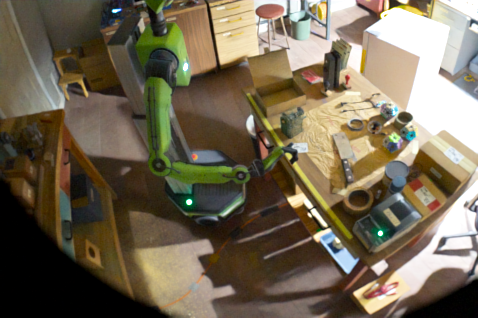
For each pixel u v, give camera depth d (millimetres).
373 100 1386
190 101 2608
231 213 1493
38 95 1867
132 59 1079
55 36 2542
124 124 2267
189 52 2731
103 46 2788
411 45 1804
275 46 3440
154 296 901
